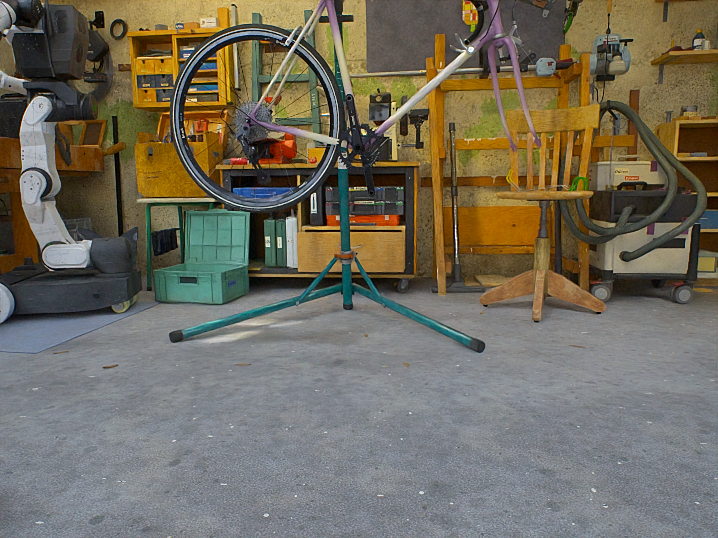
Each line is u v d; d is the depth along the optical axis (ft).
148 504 3.494
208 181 7.132
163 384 5.623
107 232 12.695
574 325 7.738
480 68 10.557
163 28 11.236
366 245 9.698
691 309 8.615
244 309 9.021
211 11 11.659
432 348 6.737
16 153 9.485
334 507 3.433
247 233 10.153
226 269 10.259
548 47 10.957
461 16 11.060
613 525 3.220
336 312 8.721
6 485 3.743
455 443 4.260
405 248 10.074
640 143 11.066
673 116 10.916
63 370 6.101
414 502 3.476
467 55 6.270
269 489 3.647
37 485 3.737
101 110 12.267
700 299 9.334
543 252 8.458
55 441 4.385
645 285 10.658
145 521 3.316
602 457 4.016
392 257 9.676
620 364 6.058
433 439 4.331
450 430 4.486
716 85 10.747
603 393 5.232
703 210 8.254
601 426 4.525
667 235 8.237
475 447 4.191
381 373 5.865
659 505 3.413
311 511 3.394
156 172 10.426
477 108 11.319
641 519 3.274
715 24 10.582
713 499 3.471
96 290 8.453
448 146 10.818
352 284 8.919
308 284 11.242
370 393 5.305
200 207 12.344
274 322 8.130
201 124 11.451
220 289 9.293
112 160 12.417
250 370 6.016
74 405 5.109
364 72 11.482
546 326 7.703
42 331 7.739
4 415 4.905
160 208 12.457
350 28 11.378
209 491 3.633
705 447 4.149
